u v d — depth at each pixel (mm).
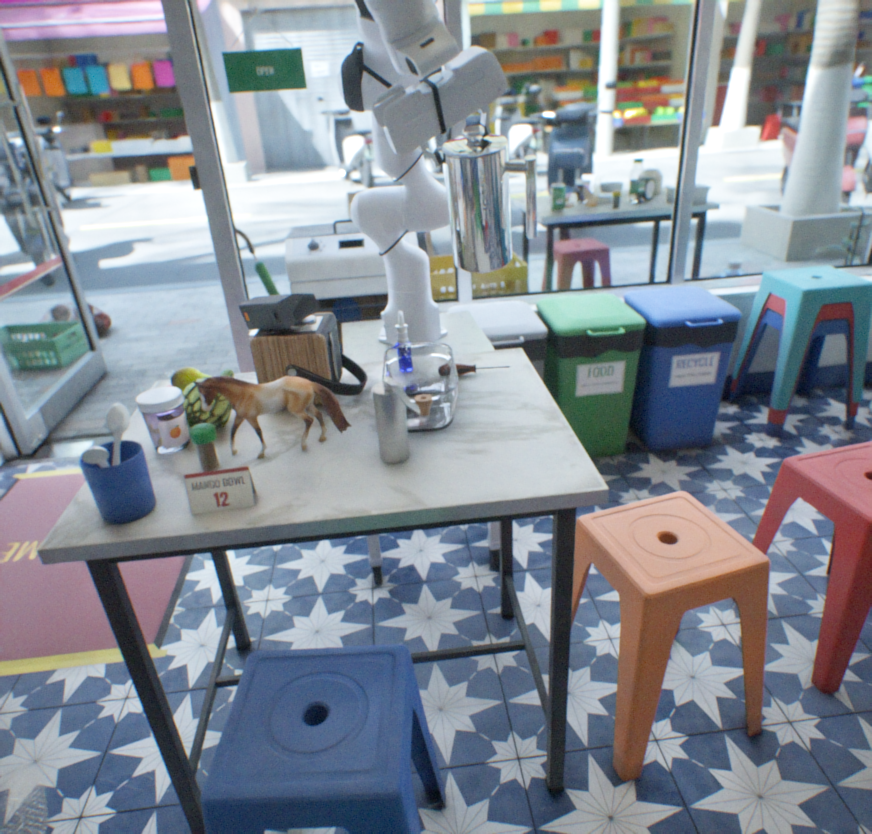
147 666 1074
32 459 2731
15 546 2183
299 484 1020
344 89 1331
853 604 1415
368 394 1308
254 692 1036
